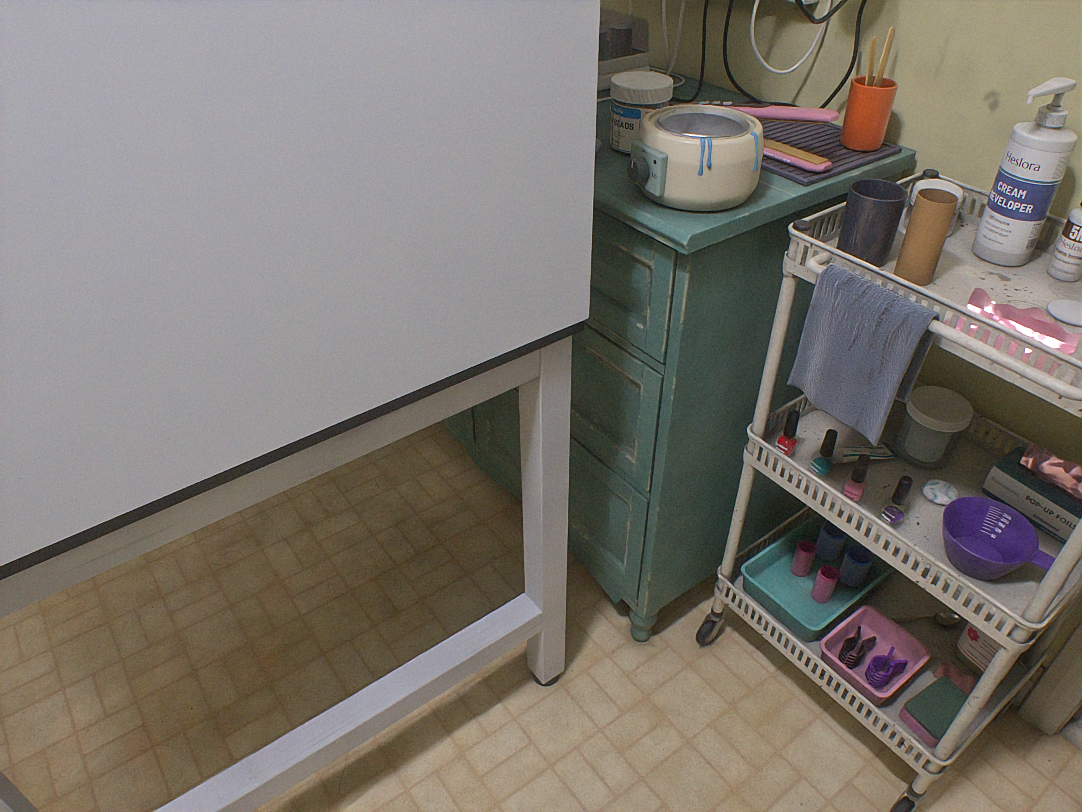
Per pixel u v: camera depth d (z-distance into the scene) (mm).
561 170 736
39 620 1416
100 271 527
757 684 1313
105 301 539
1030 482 991
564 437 980
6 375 522
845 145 1033
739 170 849
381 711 1040
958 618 1243
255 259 593
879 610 1269
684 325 938
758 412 1058
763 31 1189
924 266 863
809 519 1365
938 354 1156
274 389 663
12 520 575
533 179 721
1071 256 870
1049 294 867
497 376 849
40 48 442
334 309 660
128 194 513
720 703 1286
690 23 1298
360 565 1525
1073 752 1202
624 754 1217
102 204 506
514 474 1502
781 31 1163
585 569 1515
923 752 1028
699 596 1461
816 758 1207
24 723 1252
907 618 1245
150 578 1497
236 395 643
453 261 712
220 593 1470
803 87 1170
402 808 1151
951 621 1244
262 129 547
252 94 530
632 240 945
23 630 1398
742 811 1144
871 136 1009
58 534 605
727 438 1152
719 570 1280
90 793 1162
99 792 1163
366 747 1227
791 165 982
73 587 1478
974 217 1007
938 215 825
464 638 1131
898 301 763
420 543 1570
